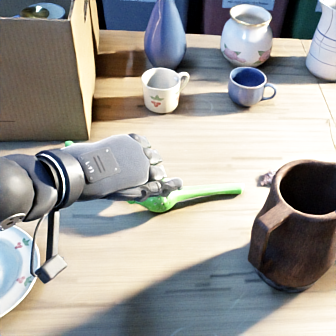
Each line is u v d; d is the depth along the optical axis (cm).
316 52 106.4
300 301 67.6
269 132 93.8
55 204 48.8
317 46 105.6
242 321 64.3
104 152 52.5
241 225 76.1
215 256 71.3
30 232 70.3
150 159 57.1
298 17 230.3
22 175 43.1
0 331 59.4
